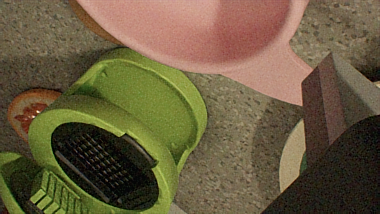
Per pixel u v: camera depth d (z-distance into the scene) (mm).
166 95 483
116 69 487
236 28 391
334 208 68
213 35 395
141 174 461
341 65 133
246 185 525
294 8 334
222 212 556
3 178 437
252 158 504
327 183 71
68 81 535
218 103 485
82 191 491
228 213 554
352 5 395
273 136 482
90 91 511
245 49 373
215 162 523
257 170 510
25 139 591
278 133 479
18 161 486
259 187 520
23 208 431
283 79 364
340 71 129
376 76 418
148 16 402
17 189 440
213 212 561
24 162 491
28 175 463
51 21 503
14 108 569
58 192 455
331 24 409
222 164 521
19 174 459
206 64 381
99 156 466
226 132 499
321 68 134
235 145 503
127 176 465
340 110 112
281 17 365
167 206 462
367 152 69
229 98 478
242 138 496
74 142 470
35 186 449
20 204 432
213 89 478
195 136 494
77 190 492
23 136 590
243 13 391
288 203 75
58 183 467
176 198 569
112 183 477
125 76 488
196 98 481
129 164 458
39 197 437
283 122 471
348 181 68
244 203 538
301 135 443
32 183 458
